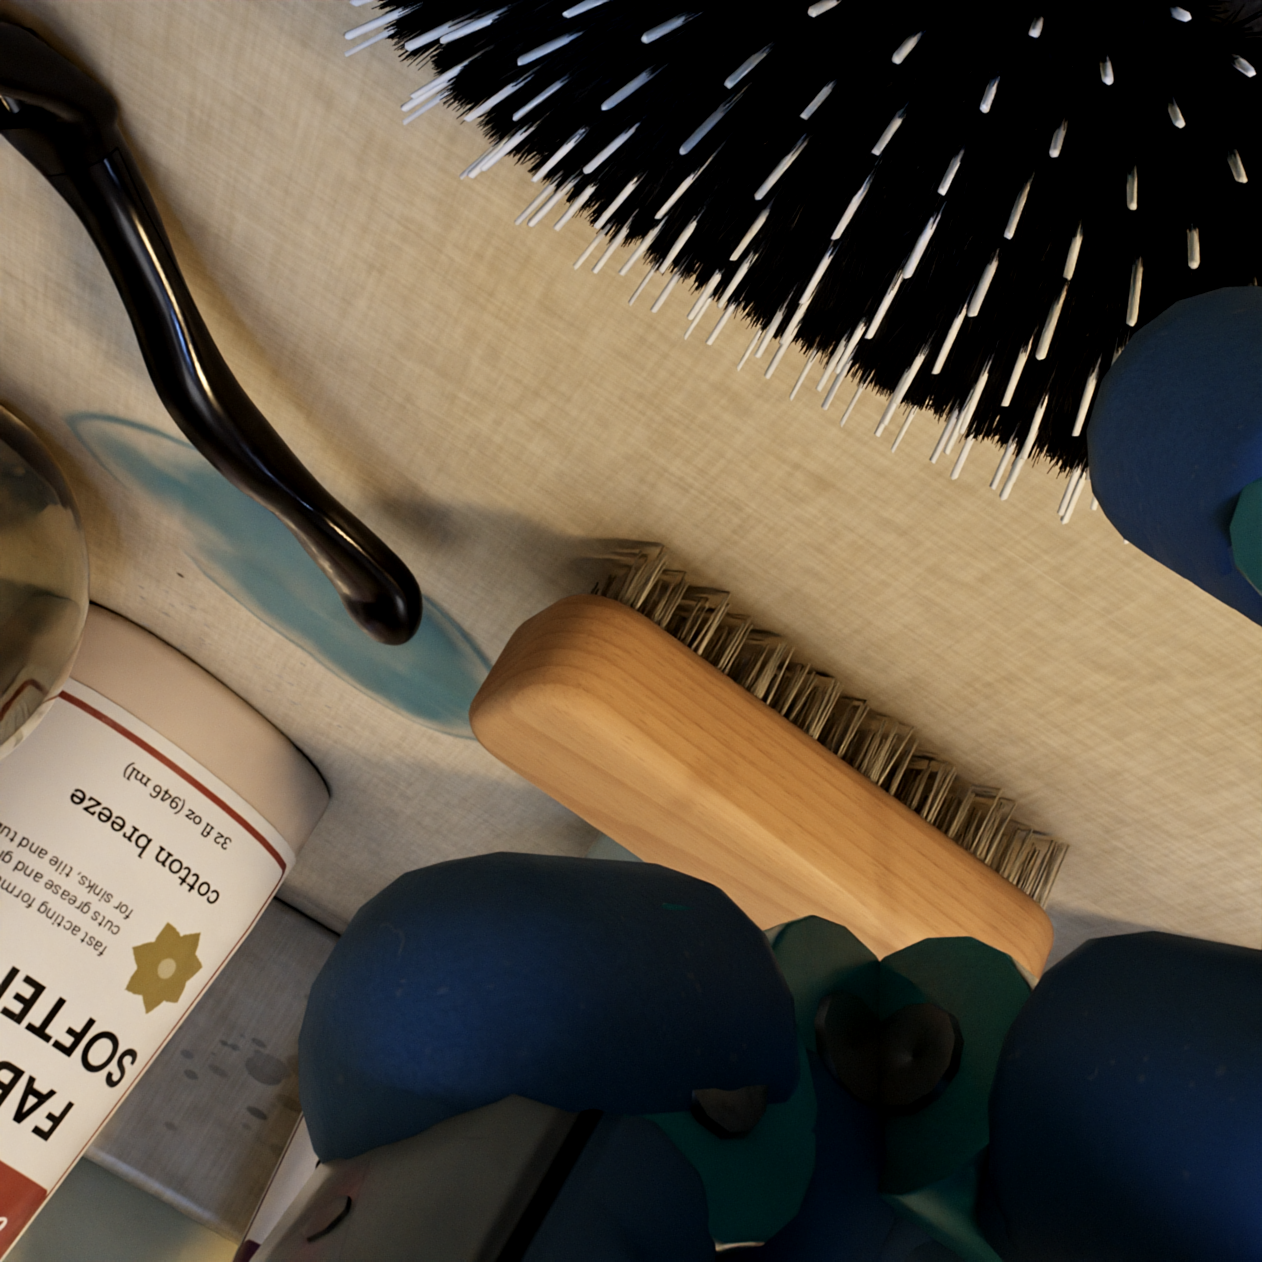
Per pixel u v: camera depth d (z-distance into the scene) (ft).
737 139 0.509
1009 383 0.526
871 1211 0.280
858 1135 0.281
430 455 1.026
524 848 1.525
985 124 0.494
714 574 0.985
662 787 0.941
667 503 0.947
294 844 1.604
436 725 1.381
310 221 0.886
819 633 0.984
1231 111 0.481
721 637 1.017
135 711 1.486
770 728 0.962
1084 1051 0.262
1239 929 1.039
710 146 0.517
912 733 1.029
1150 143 0.495
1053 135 0.468
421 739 1.422
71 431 1.241
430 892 0.253
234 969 2.041
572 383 0.895
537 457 0.971
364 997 0.247
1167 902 1.053
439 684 1.304
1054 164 0.471
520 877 0.254
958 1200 0.278
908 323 0.555
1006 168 0.488
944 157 0.488
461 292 0.875
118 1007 1.473
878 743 1.012
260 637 1.403
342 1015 0.249
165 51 0.828
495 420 0.960
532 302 0.853
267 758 1.555
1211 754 0.900
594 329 0.847
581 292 0.828
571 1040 0.239
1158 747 0.918
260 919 2.066
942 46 0.489
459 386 0.948
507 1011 0.238
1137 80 0.459
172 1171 1.959
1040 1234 0.266
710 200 0.550
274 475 0.978
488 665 1.232
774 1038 0.268
